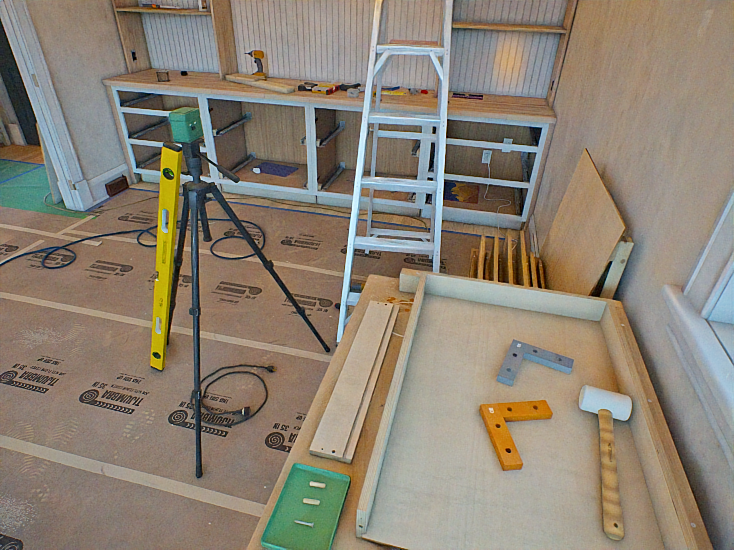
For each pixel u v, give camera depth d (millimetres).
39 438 1953
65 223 3599
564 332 1262
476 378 1108
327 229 3627
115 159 4076
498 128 3827
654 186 1301
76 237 3417
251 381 2256
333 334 2567
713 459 839
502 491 864
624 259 1350
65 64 3450
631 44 1722
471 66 3639
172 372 2293
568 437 971
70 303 2743
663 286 1038
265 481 1814
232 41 3946
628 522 821
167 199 1717
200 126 1594
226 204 1762
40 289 2855
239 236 3465
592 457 931
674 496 789
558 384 1098
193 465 1864
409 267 3182
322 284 2980
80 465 1851
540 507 840
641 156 1439
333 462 927
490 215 3616
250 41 3954
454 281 1352
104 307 2719
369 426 1004
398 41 2448
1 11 3034
